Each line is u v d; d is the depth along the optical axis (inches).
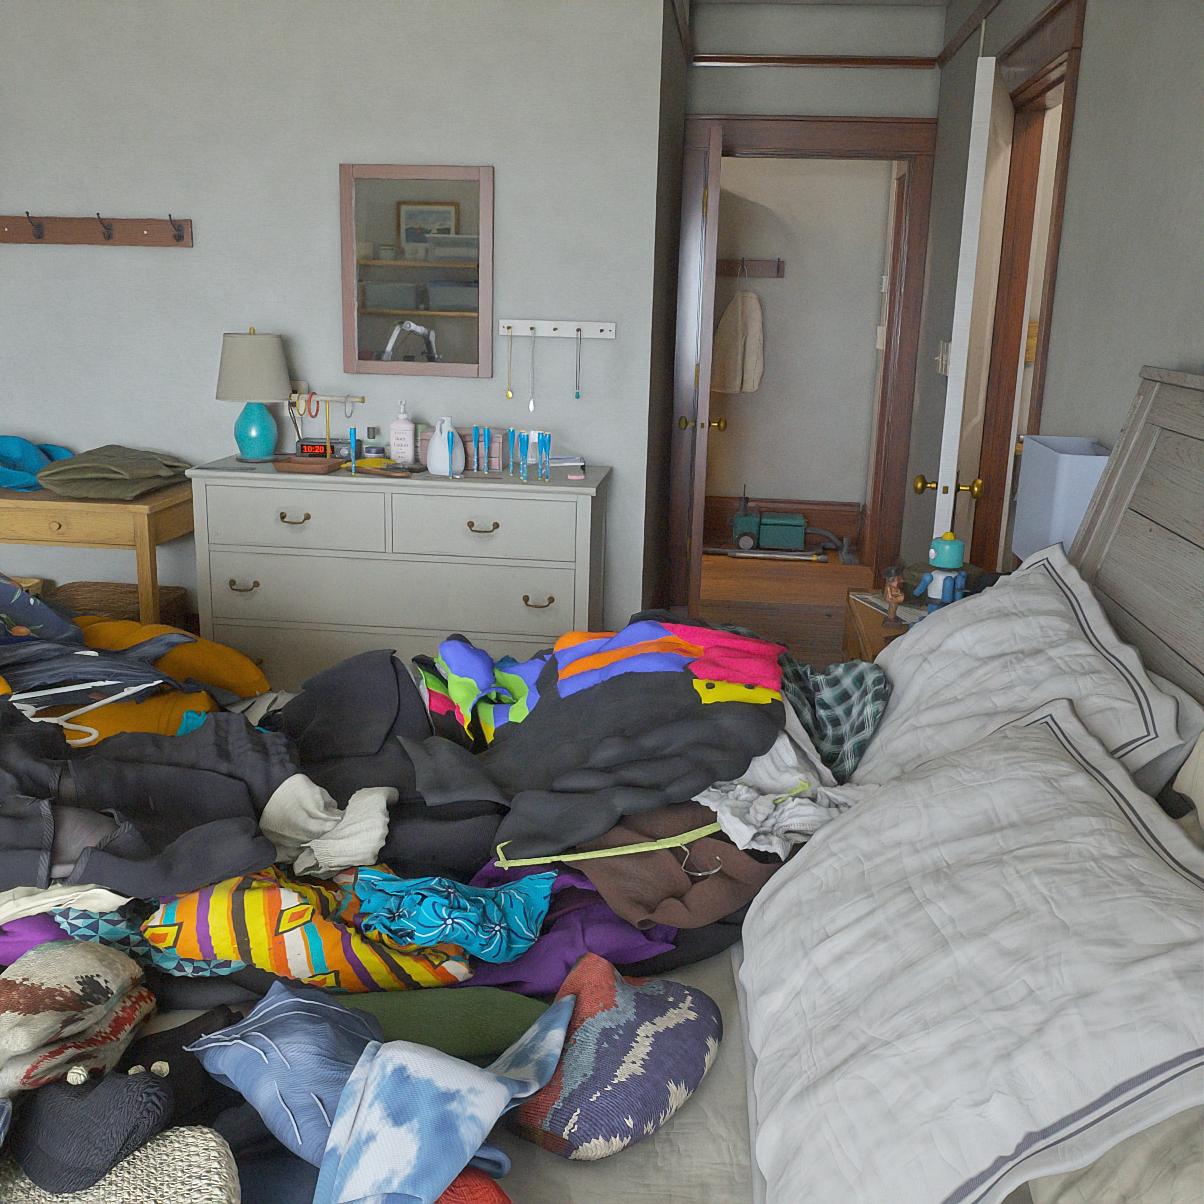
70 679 74.51
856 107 205.96
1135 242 97.35
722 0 201.82
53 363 166.94
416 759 72.02
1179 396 79.42
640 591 166.08
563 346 159.24
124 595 168.38
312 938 54.93
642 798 62.92
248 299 162.03
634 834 62.55
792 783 66.87
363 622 150.69
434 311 159.36
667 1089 47.48
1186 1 88.31
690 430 221.21
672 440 221.98
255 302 162.03
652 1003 51.79
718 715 67.98
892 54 203.40
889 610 110.60
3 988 46.07
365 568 148.98
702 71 207.12
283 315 162.06
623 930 58.41
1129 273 98.48
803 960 48.23
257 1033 43.63
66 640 86.72
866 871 51.06
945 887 46.37
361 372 161.88
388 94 153.91
